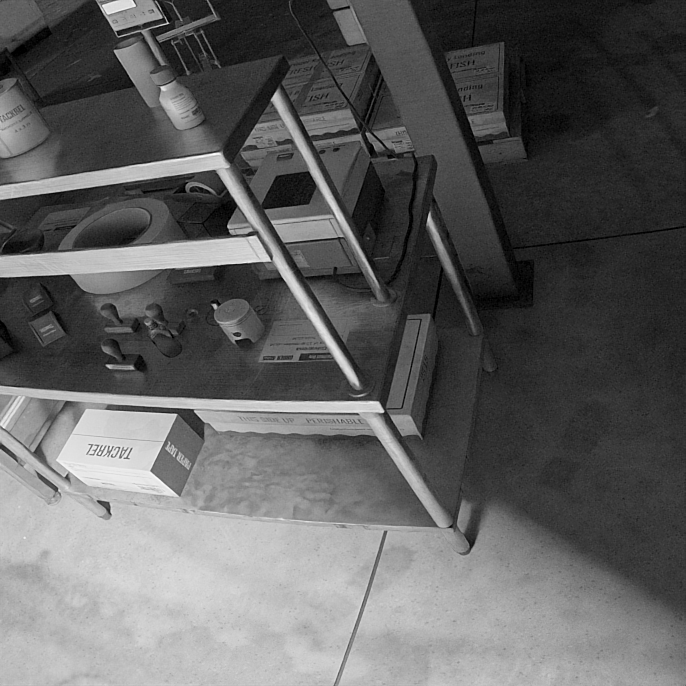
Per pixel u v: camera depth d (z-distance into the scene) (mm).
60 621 1565
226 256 915
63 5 10517
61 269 1042
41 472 1753
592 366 1816
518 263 2306
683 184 2320
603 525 1353
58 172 912
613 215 2338
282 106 1015
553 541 1372
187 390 1181
